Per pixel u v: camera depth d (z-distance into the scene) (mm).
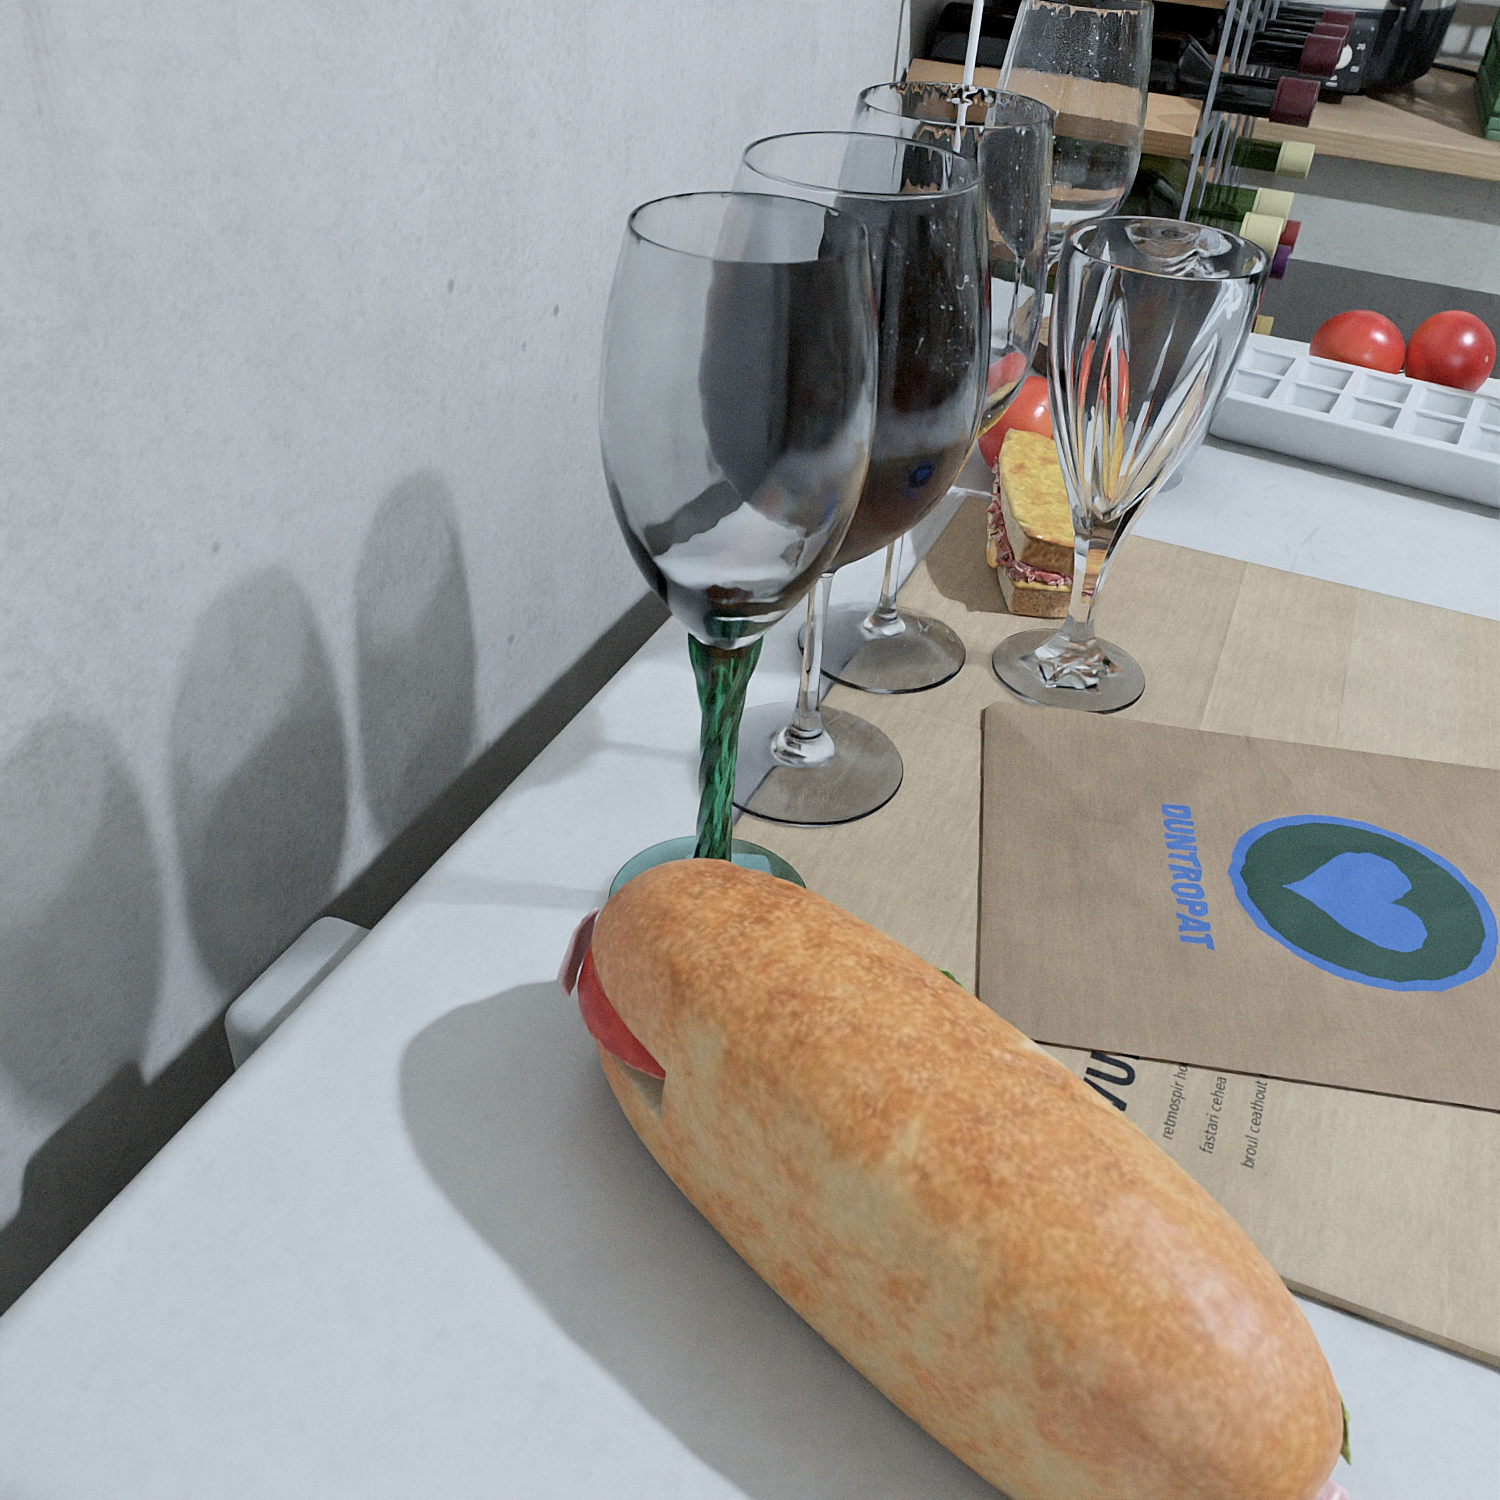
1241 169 1526
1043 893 493
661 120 763
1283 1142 413
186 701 537
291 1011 469
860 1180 315
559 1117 410
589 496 811
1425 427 818
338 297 553
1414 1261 383
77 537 464
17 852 478
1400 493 799
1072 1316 290
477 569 715
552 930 472
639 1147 403
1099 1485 295
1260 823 534
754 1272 373
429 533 663
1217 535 742
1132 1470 287
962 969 463
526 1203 386
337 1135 400
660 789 537
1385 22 1617
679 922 363
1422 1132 419
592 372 771
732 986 344
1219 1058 435
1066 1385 290
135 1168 590
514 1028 436
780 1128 329
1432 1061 440
